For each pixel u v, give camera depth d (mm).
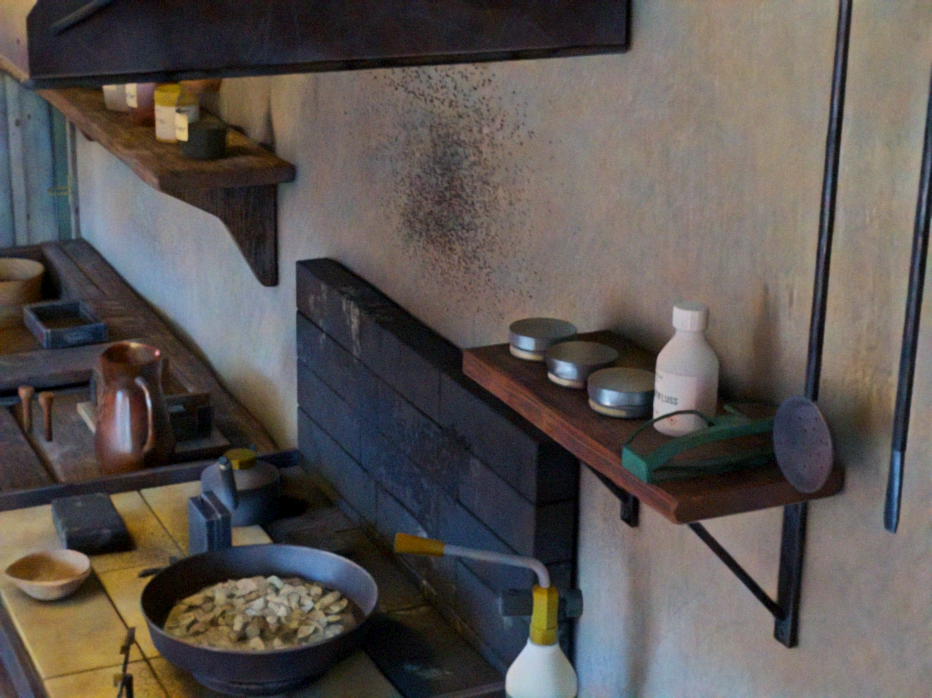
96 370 2592
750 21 1400
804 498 1344
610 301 1660
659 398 1402
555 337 1557
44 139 4560
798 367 1397
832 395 1361
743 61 1415
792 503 1342
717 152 1465
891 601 1324
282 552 1956
